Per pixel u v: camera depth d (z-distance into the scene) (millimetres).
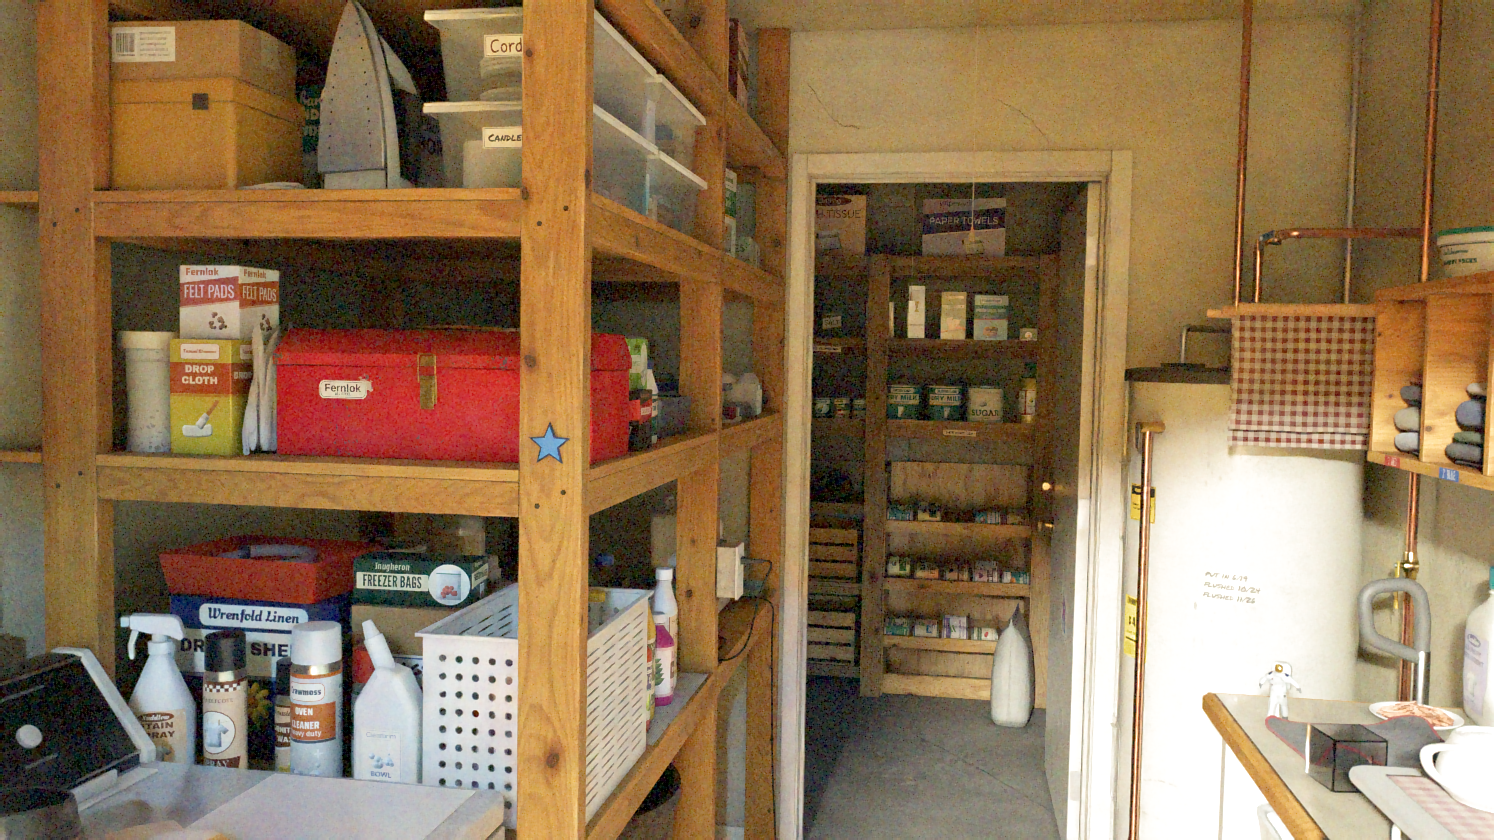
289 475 1619
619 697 1809
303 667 1663
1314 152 3109
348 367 1691
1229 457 2626
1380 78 2872
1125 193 3184
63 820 1081
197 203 1624
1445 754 1391
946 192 5433
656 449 1940
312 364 1807
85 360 1663
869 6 3075
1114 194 3189
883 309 5043
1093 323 3351
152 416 1721
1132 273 3204
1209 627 2661
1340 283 3114
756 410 3137
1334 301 3118
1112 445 3221
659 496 3466
